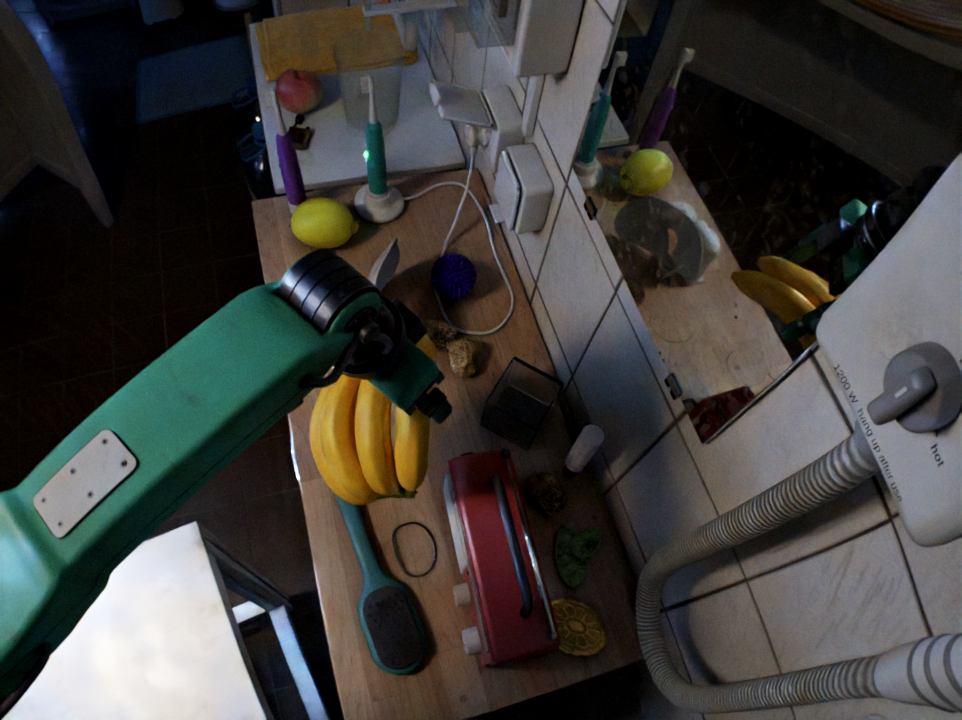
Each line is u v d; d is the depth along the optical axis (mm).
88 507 327
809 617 463
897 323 240
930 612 330
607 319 712
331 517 785
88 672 733
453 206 1035
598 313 733
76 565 317
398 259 930
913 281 227
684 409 592
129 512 333
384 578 743
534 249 897
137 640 765
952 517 223
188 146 2113
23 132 1669
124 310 1803
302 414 843
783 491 384
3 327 1735
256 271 1908
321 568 756
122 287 1837
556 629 641
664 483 662
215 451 364
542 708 1439
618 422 742
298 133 1116
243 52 2357
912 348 221
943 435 223
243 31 2428
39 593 304
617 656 742
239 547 1538
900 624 359
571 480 838
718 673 626
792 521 468
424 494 809
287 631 1335
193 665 762
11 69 1393
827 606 440
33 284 1812
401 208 1009
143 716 720
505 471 710
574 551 789
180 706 735
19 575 308
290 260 954
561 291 830
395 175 1126
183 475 352
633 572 797
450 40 1084
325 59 1206
